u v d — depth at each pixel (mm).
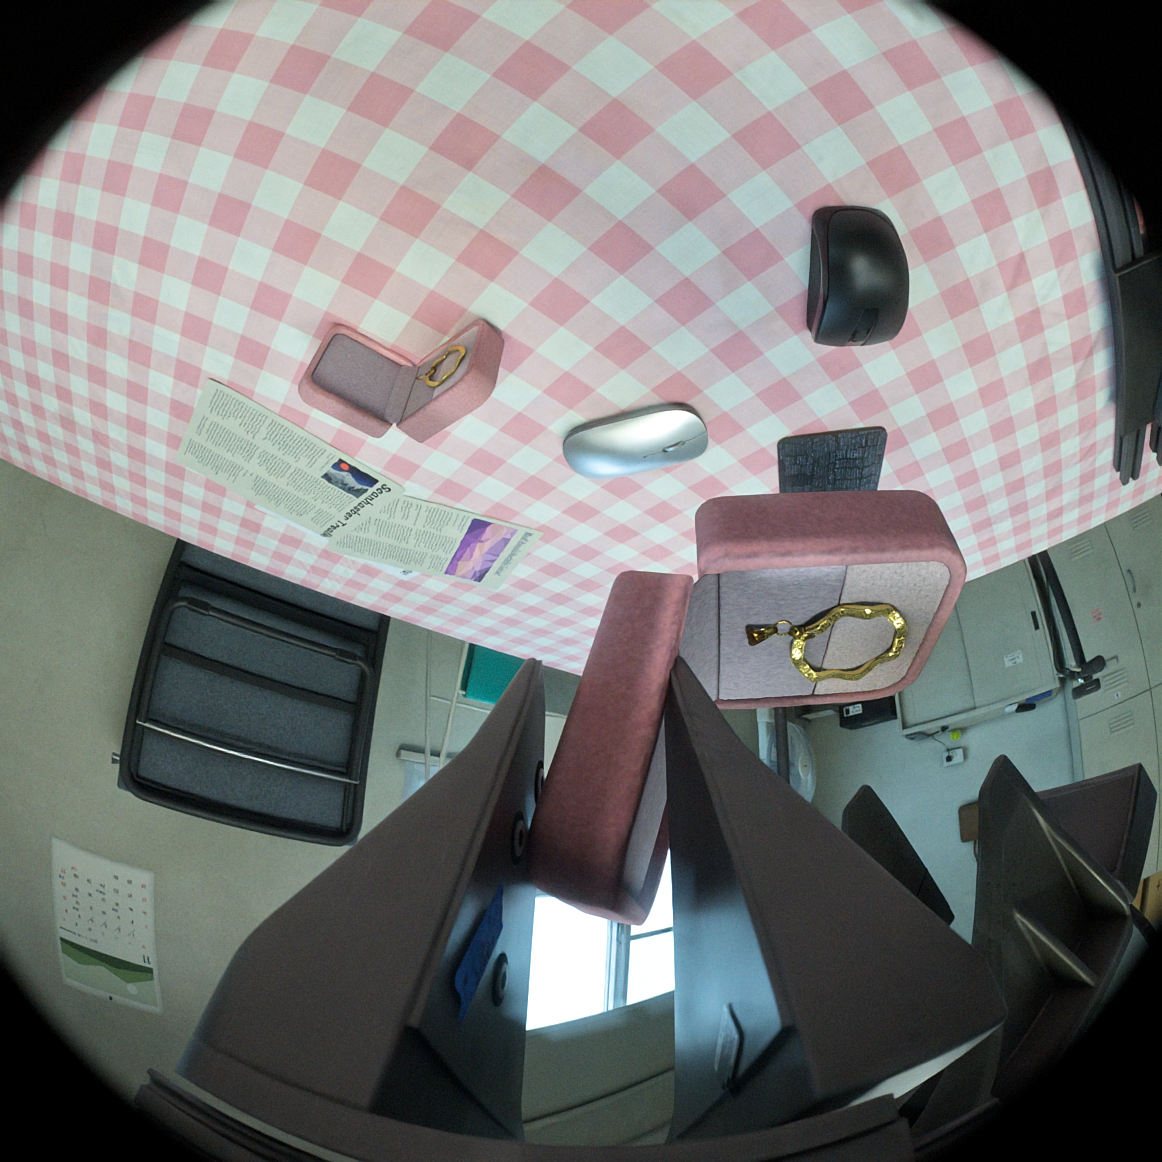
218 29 75
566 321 291
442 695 1467
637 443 360
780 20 100
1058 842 66
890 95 120
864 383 307
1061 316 196
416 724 1381
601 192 210
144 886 716
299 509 479
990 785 77
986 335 239
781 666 128
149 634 776
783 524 103
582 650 811
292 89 132
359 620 1147
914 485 399
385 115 161
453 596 652
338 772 993
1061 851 65
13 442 320
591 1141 1056
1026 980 52
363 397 286
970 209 163
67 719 724
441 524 501
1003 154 117
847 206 189
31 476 752
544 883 73
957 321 238
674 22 114
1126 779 82
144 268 207
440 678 1482
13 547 691
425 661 1467
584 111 167
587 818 72
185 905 771
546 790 77
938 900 117
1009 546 468
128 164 130
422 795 58
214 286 239
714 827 54
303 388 260
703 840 59
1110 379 217
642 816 96
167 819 833
